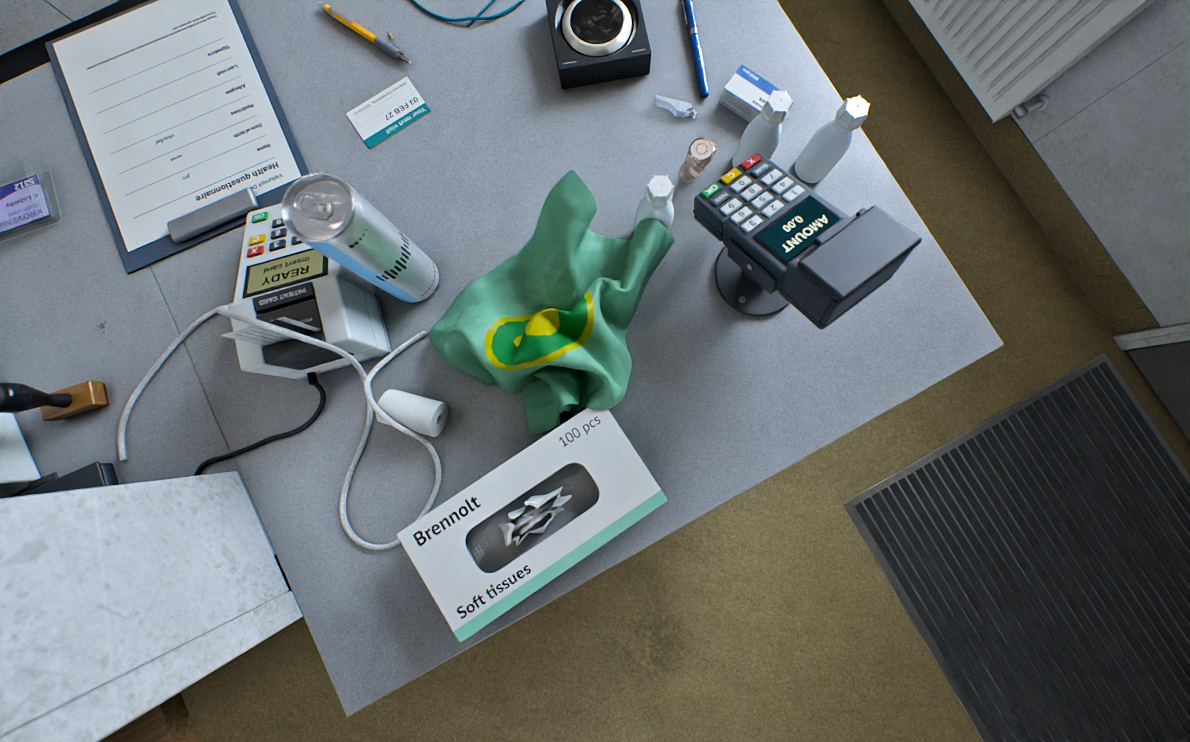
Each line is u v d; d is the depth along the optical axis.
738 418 0.443
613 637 1.117
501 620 0.422
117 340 0.456
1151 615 1.113
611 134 0.480
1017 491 1.150
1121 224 1.073
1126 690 1.093
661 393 0.447
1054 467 1.157
